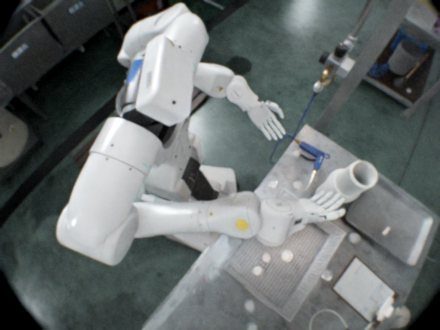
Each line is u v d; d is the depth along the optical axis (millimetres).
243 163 1872
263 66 2297
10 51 1437
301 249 820
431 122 2003
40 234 1652
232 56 2362
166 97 298
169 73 311
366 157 1870
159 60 304
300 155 963
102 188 305
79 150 1902
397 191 862
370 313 717
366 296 743
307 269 795
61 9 1592
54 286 1494
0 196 1780
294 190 916
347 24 2576
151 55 320
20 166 1899
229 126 2018
